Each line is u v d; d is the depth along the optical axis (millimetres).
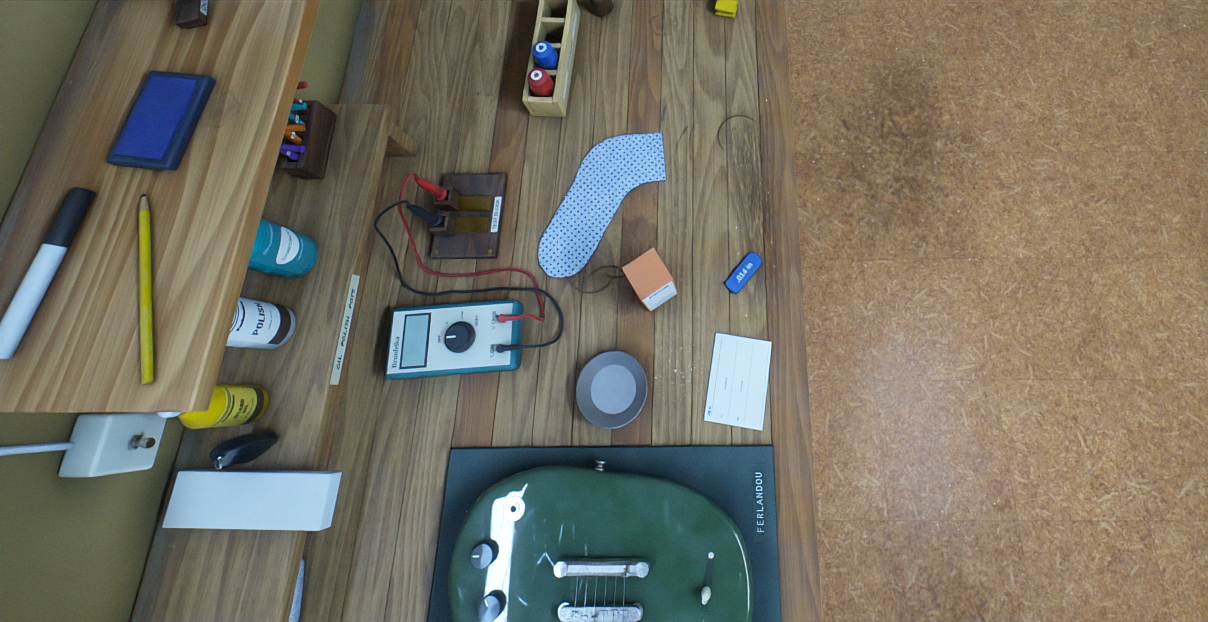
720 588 711
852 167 1894
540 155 969
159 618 643
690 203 937
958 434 1615
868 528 1538
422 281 897
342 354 753
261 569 658
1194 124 1935
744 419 822
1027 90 1986
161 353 487
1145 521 1537
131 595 647
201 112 562
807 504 786
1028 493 1563
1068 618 1465
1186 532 1527
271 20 602
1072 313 1726
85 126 561
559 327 871
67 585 583
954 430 1618
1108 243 1798
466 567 722
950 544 1523
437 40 1049
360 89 1016
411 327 838
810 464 803
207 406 487
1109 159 1895
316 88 956
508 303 849
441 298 888
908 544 1524
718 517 738
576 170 959
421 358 823
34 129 557
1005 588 1488
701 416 826
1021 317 1723
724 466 796
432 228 878
